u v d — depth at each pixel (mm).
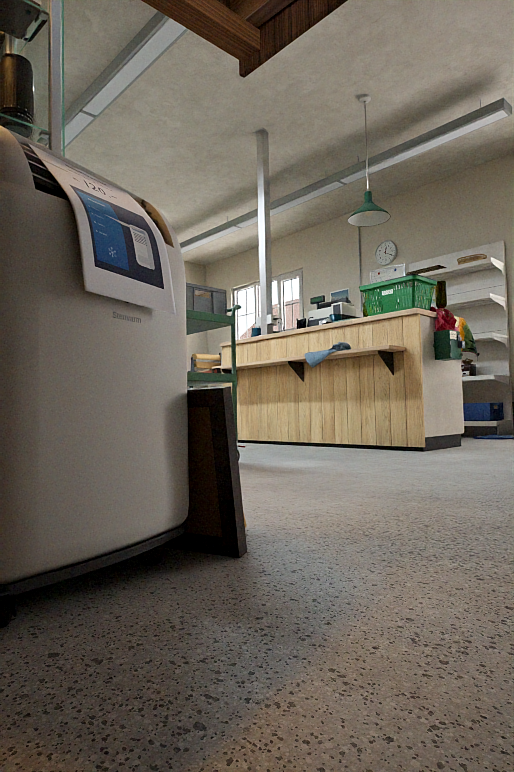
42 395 682
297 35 2177
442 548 1026
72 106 3761
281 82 3747
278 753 427
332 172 5185
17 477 652
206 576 885
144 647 623
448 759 415
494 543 1056
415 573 876
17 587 654
